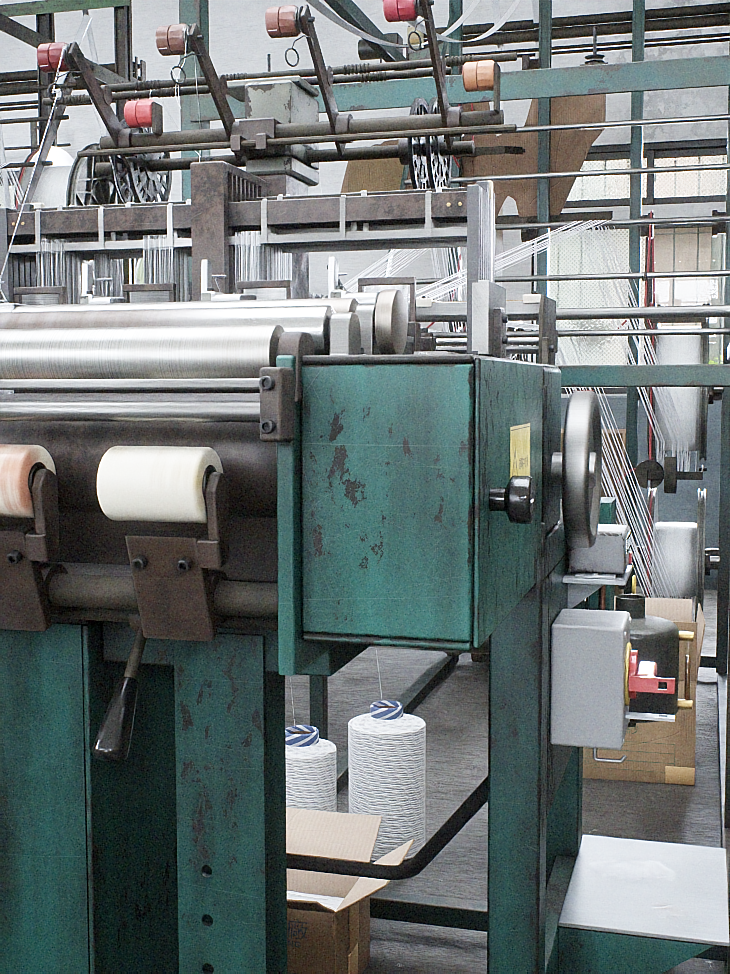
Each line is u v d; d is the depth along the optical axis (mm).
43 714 956
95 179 3643
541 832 1129
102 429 854
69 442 859
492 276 1317
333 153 1509
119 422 853
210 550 776
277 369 747
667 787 2933
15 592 833
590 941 1272
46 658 951
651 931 1256
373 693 3837
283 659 791
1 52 6593
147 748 1043
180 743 941
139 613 812
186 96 2053
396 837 2406
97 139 6476
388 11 1269
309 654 818
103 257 1409
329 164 6132
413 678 4033
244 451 821
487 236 1283
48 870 966
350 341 889
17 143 6610
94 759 953
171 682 1088
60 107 3317
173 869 1100
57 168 3683
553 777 1212
